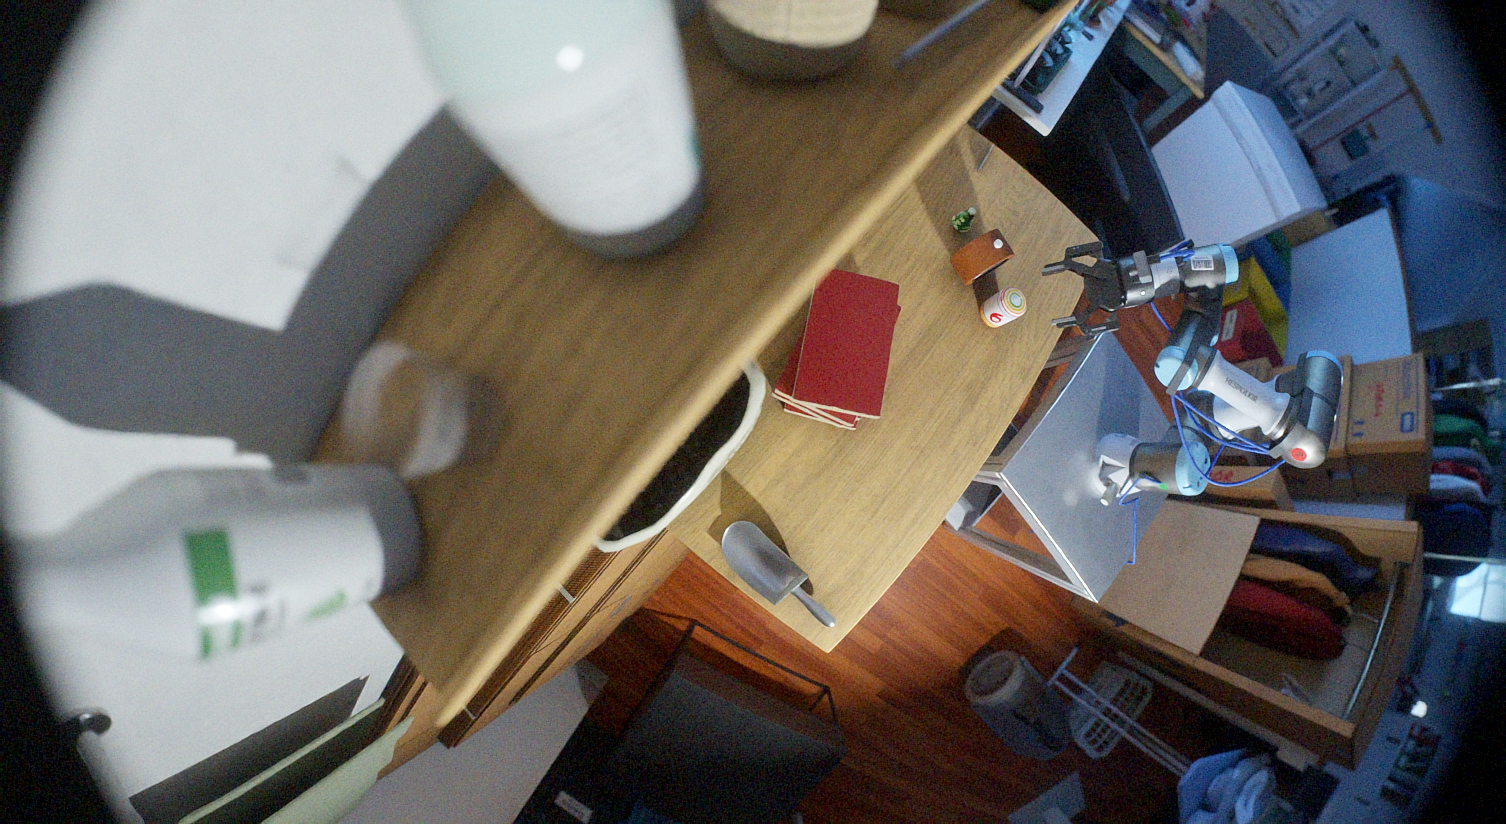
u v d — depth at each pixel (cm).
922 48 13.7
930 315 61.2
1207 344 34.5
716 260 13.8
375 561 9.6
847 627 55.1
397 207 11.4
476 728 58.4
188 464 6.1
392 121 8.9
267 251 7.1
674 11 15.0
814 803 118.1
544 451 12.9
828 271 48.5
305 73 5.0
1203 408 43.6
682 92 8.7
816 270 12.5
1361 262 66.5
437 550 12.4
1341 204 156.8
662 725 90.4
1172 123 166.1
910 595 131.1
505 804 54.5
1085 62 62.2
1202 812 34.6
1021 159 154.9
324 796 13.7
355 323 12.6
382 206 10.7
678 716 90.9
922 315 61.2
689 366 13.3
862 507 57.5
